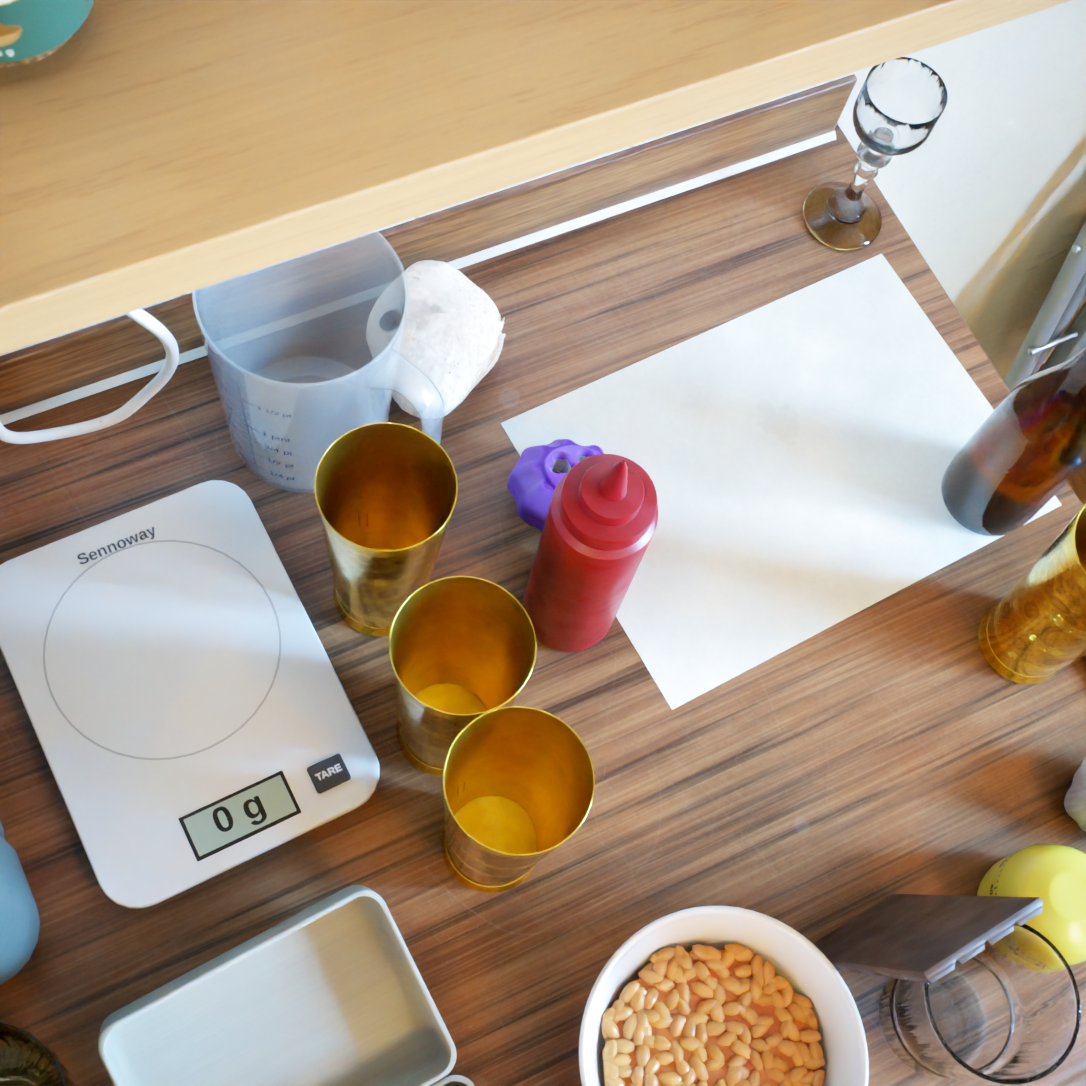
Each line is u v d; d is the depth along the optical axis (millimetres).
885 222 1052
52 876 819
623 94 369
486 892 842
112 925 813
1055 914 812
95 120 348
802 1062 789
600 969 833
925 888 872
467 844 725
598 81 369
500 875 780
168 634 858
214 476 920
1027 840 890
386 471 822
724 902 856
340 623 893
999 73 1136
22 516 896
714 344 997
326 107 357
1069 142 1313
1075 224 1505
